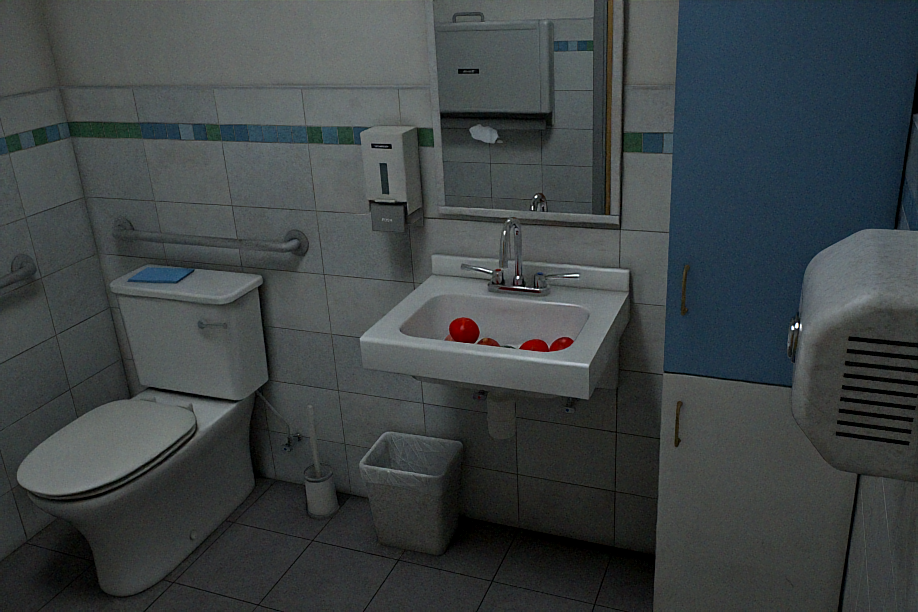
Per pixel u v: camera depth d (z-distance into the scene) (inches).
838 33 58.75
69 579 99.44
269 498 112.54
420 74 86.59
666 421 75.04
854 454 40.37
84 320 112.02
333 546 102.45
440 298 88.24
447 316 88.73
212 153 99.79
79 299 110.80
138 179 105.53
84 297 111.56
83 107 104.52
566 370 72.01
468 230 90.88
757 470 73.51
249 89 94.56
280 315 105.17
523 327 86.20
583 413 94.06
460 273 92.25
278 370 108.74
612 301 83.87
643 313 86.91
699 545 78.58
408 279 96.09
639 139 80.40
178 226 105.97
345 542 103.06
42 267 104.82
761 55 61.09
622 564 96.58
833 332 38.58
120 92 101.50
